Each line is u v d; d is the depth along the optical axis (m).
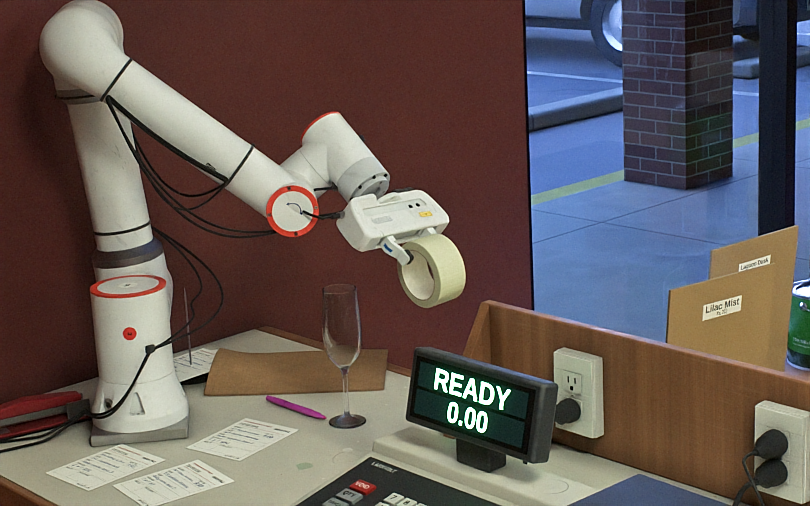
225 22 2.767
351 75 2.986
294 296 2.971
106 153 2.437
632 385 2.158
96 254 2.497
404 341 3.190
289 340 2.833
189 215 2.777
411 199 2.456
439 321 3.251
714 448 2.073
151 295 2.356
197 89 2.748
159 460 2.306
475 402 1.956
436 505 1.936
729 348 3.333
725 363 2.031
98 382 2.415
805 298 3.835
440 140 3.174
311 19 2.899
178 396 2.417
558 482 1.927
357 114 3.011
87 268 2.649
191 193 2.773
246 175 2.335
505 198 3.332
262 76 2.841
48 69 2.336
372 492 1.994
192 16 2.718
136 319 2.351
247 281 2.888
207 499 2.161
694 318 3.247
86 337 2.668
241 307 2.888
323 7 2.914
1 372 2.566
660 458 2.147
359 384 2.575
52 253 2.598
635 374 2.150
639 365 2.141
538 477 1.945
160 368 2.388
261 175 2.340
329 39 2.936
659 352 2.109
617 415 2.190
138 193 2.479
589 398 2.190
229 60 2.786
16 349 2.579
